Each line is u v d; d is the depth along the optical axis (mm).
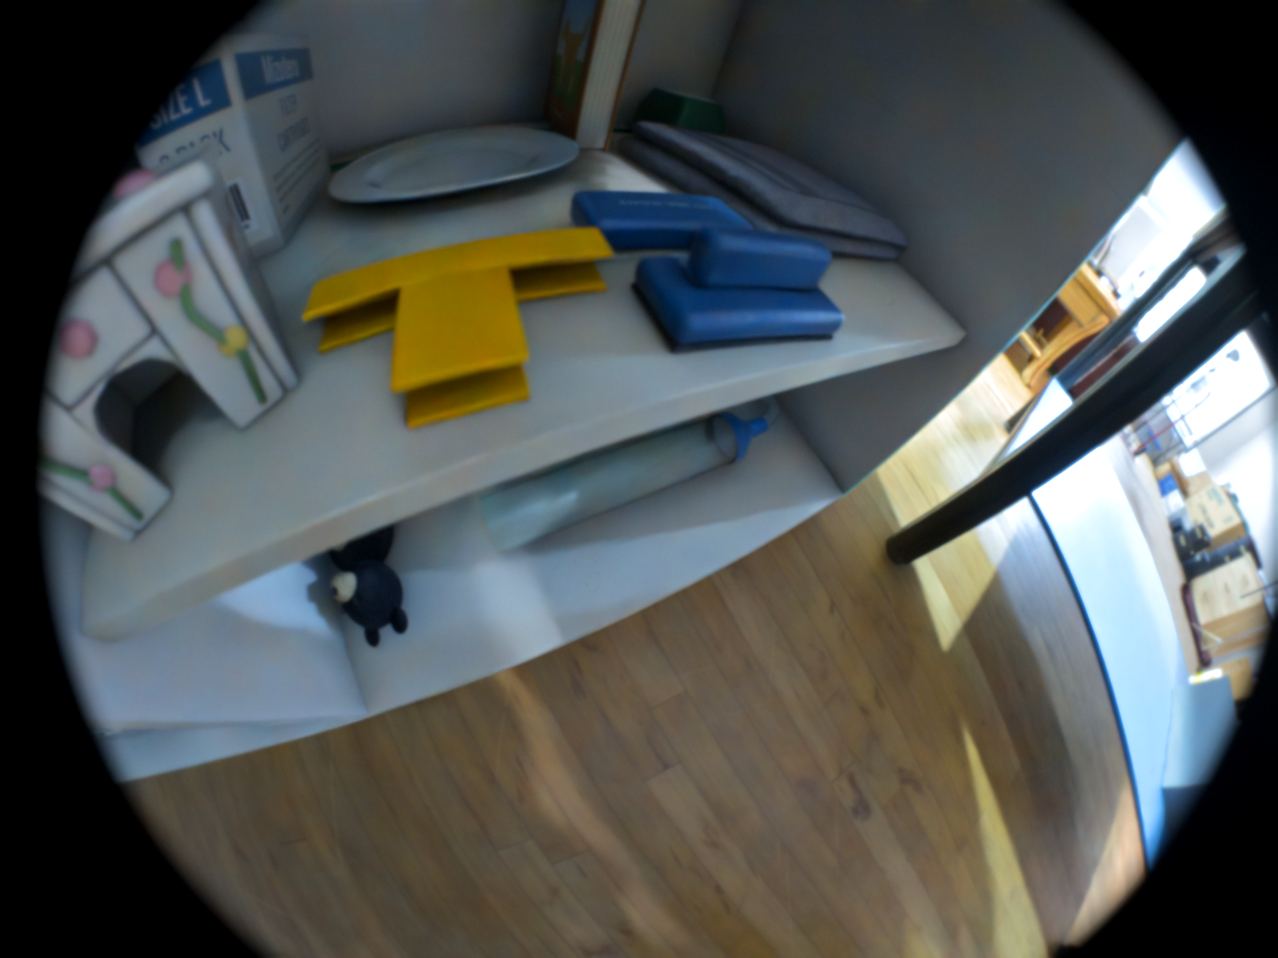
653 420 123
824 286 184
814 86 226
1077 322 824
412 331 84
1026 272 170
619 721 342
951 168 178
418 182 158
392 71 158
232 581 63
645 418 119
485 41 177
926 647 455
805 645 424
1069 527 325
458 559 296
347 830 194
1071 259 134
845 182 266
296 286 106
